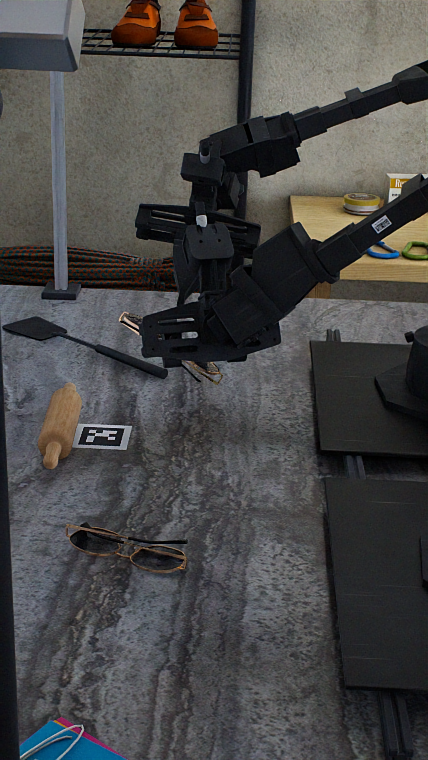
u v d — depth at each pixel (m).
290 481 1.344
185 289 1.322
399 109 2.477
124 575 1.144
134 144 2.526
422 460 1.407
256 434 1.462
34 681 0.983
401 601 1.069
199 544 1.204
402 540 1.173
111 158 2.539
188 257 1.187
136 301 1.942
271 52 2.439
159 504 1.282
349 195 2.434
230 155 1.386
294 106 2.482
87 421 1.483
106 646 1.033
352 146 2.512
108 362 1.677
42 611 1.081
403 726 0.913
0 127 2.520
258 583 1.138
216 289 1.168
